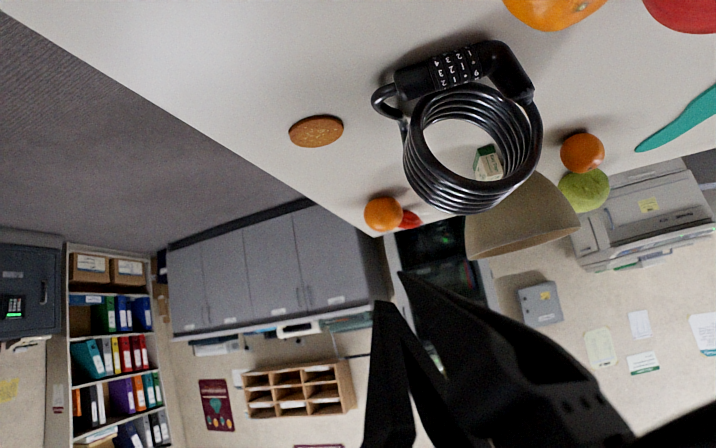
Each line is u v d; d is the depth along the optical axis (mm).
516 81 207
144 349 2670
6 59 784
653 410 1922
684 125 408
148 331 2887
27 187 1398
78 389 2044
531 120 228
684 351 1923
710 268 1953
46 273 1901
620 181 1661
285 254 2381
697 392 1864
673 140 477
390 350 124
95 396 2113
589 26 201
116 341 2440
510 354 74
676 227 1525
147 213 2105
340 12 171
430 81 216
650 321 2024
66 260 2178
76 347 2199
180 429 3079
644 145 466
